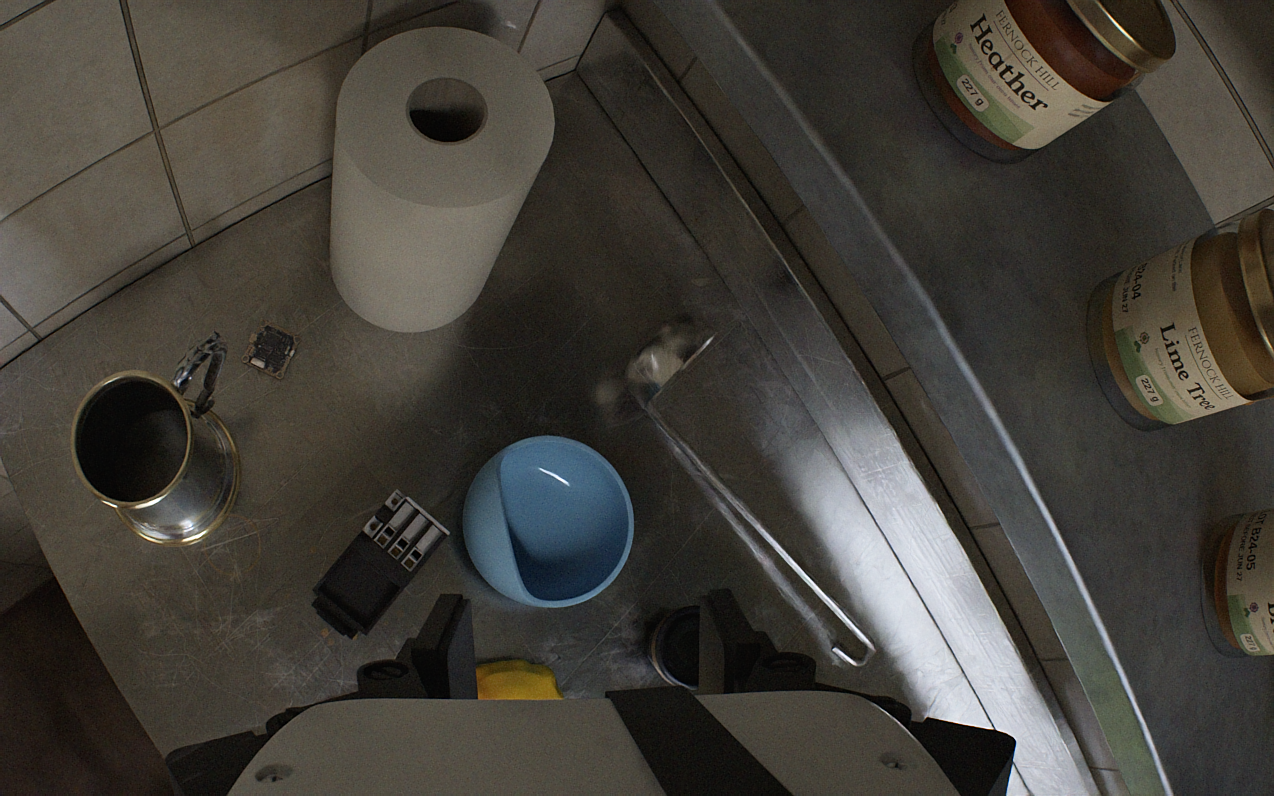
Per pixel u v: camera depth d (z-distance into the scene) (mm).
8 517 740
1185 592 267
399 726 108
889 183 251
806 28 256
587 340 661
